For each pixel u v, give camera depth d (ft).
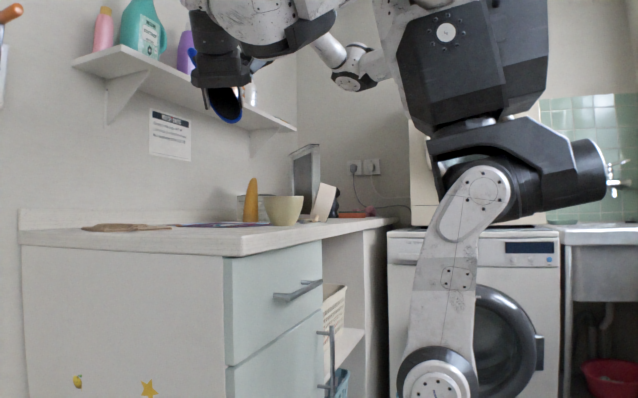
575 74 5.670
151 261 2.054
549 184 1.977
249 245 1.894
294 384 2.483
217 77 2.447
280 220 2.887
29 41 2.627
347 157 6.979
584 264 4.247
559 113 5.733
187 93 3.855
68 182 2.955
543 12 1.895
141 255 2.083
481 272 4.323
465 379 1.983
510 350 4.911
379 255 5.466
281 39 1.524
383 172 6.724
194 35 2.244
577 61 5.663
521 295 4.153
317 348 2.897
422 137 4.909
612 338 5.299
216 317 1.885
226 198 5.068
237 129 5.382
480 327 5.443
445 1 1.954
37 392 2.425
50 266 2.386
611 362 4.702
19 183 2.567
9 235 2.481
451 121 2.181
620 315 5.280
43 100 2.753
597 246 4.197
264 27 1.479
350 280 4.652
